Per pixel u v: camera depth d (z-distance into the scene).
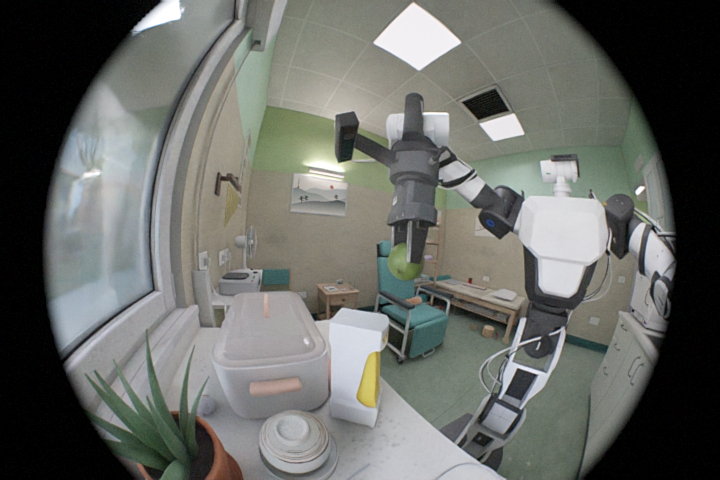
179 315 0.358
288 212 2.112
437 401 1.036
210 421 0.171
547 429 0.378
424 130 0.252
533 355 0.322
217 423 0.175
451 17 0.443
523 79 0.725
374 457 0.180
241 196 1.415
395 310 1.854
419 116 0.224
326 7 0.485
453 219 3.465
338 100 1.767
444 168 0.484
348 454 0.186
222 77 0.355
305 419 0.166
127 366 0.101
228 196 0.674
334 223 2.431
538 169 1.786
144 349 0.170
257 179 1.864
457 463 0.139
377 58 1.065
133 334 0.148
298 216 2.181
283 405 0.244
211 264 0.716
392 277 2.096
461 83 1.162
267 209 1.979
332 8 0.501
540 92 0.738
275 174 1.963
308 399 0.269
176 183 0.361
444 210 3.598
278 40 0.755
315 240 2.329
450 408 0.939
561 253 0.254
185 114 0.271
